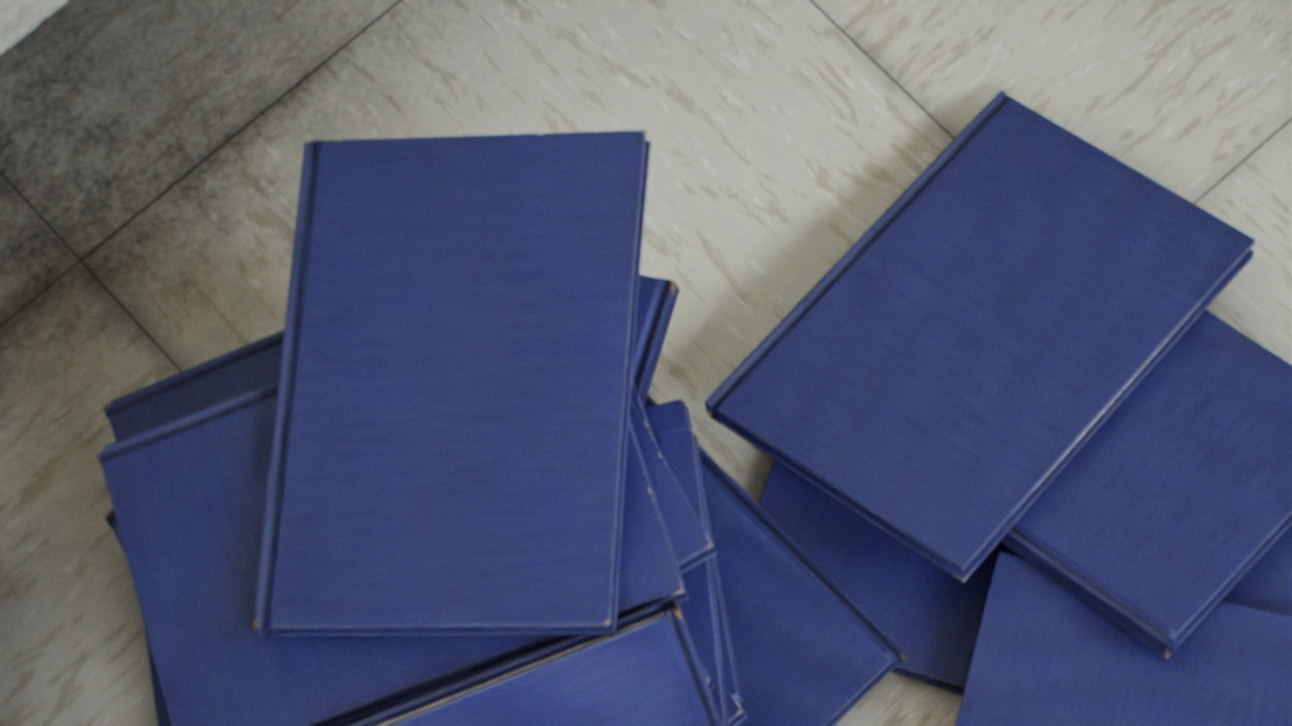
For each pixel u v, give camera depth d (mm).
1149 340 1292
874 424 1286
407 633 1159
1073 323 1299
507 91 1392
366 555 1162
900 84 1379
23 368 1368
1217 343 1301
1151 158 1360
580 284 1181
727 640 1263
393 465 1171
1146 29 1379
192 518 1193
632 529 1165
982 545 1255
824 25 1391
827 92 1381
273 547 1171
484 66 1397
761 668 1280
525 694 1146
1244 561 1253
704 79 1387
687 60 1390
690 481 1224
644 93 1387
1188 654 1258
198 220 1384
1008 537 1270
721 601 1276
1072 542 1264
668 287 1258
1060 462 1279
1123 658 1259
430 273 1192
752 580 1290
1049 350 1294
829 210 1364
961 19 1387
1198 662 1257
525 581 1148
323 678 1168
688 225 1366
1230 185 1354
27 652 1328
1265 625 1259
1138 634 1247
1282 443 1276
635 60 1392
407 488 1167
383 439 1175
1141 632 1245
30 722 1319
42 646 1329
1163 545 1259
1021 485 1266
